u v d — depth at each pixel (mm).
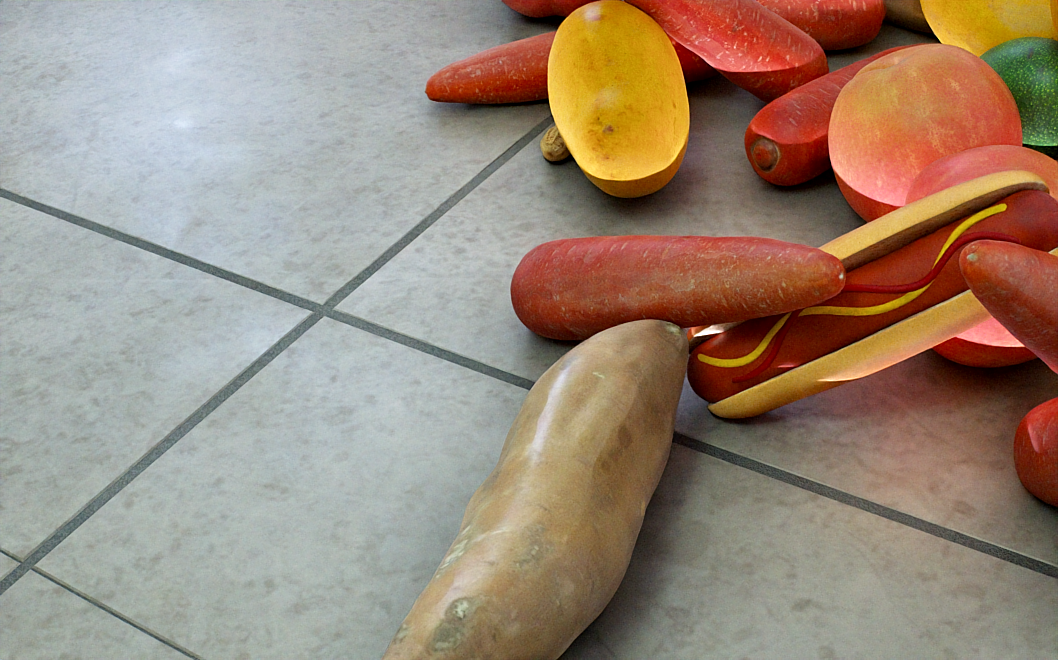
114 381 586
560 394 481
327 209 681
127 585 496
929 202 498
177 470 542
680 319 525
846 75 689
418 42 814
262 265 647
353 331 605
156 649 472
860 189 615
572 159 706
